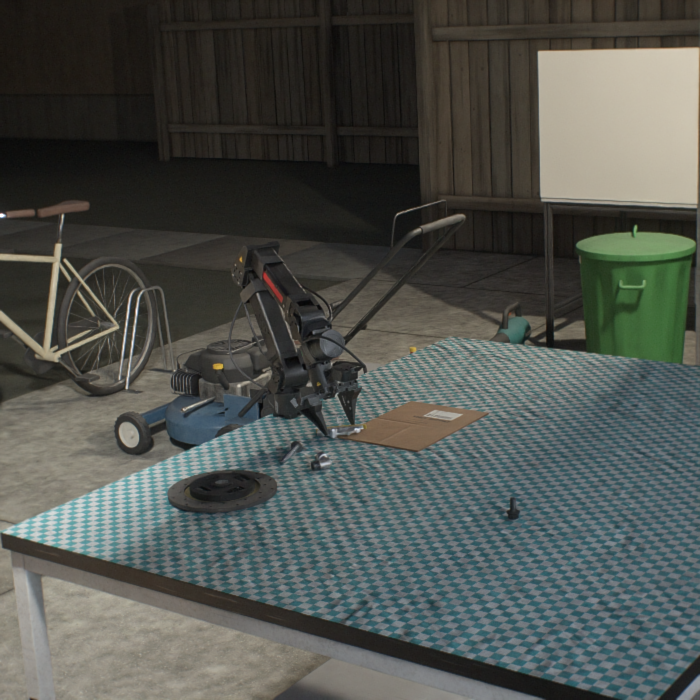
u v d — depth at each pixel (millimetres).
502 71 9356
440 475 2792
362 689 3319
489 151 9557
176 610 2395
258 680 3871
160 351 7504
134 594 2449
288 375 3161
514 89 9334
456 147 9695
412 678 2120
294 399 3203
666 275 6094
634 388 3308
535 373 3475
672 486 2669
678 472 2741
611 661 2003
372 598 2249
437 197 9807
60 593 4505
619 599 2200
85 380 6370
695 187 6487
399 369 3574
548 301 7077
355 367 2996
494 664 2012
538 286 8604
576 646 2053
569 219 9335
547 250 7012
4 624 4301
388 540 2480
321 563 2396
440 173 9811
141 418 5779
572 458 2851
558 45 9086
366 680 3360
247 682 3863
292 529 2553
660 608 2161
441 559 2387
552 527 2500
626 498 2620
